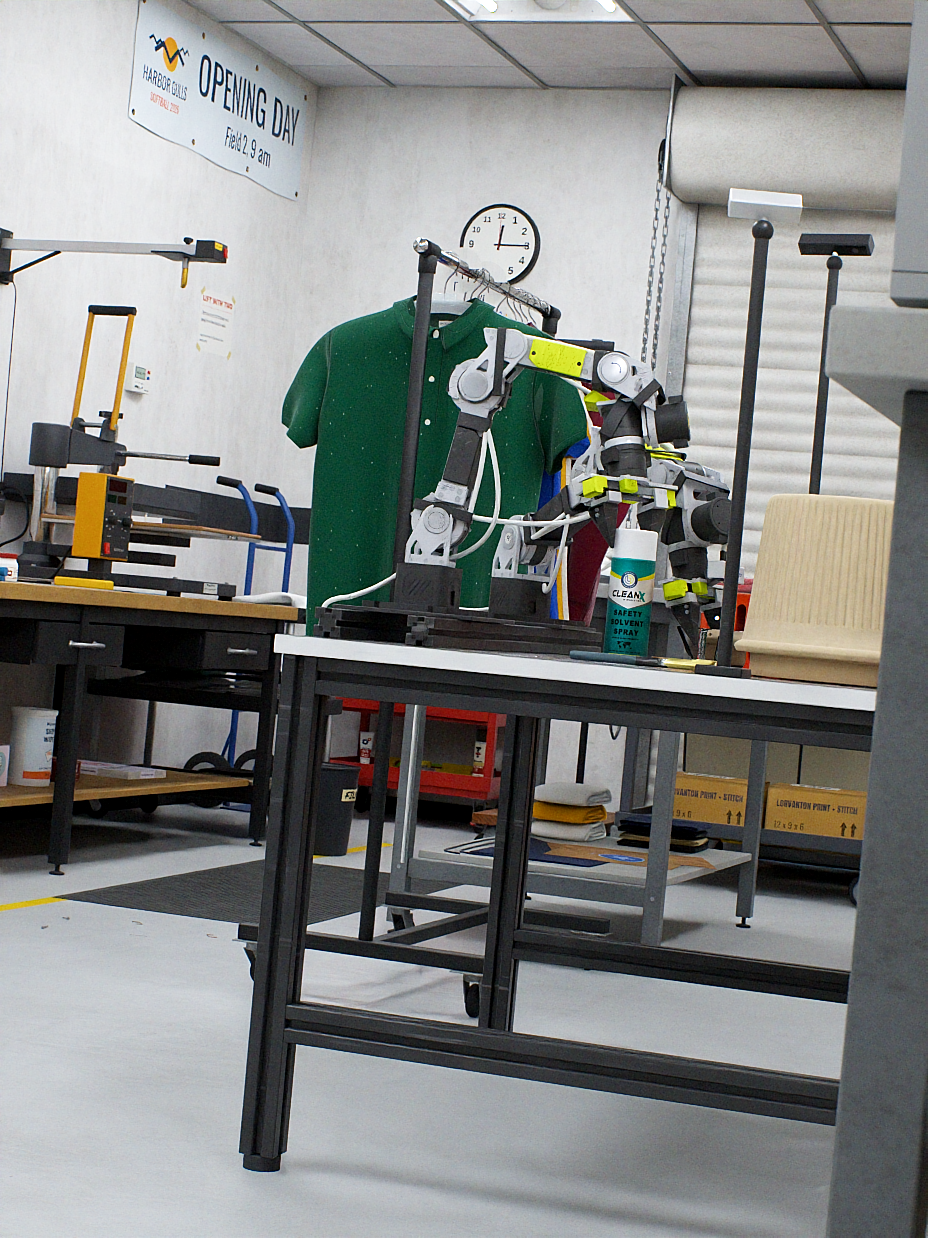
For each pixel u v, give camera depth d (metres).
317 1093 3.637
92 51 7.386
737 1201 3.175
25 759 6.297
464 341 4.581
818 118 8.071
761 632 3.119
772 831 7.094
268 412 8.888
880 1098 1.032
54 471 6.882
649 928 5.330
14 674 7.274
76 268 7.416
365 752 8.628
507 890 4.081
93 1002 4.251
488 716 8.300
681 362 8.479
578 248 8.697
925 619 1.032
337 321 9.002
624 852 5.918
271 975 3.112
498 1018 4.068
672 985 5.117
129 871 6.283
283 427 9.031
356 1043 3.061
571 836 6.155
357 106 9.001
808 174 8.100
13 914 5.271
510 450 4.531
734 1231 3.010
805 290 8.374
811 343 8.351
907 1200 1.027
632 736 7.258
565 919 5.208
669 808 5.326
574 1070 2.980
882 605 3.062
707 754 7.776
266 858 3.107
